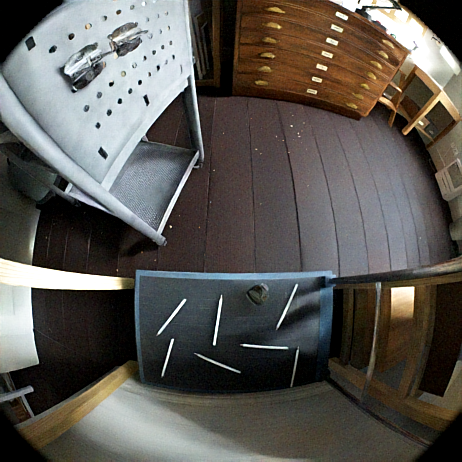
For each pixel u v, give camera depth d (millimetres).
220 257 768
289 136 942
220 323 566
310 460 158
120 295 709
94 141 206
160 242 650
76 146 175
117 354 639
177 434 290
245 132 933
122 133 261
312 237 802
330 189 868
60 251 736
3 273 124
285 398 483
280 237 797
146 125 330
